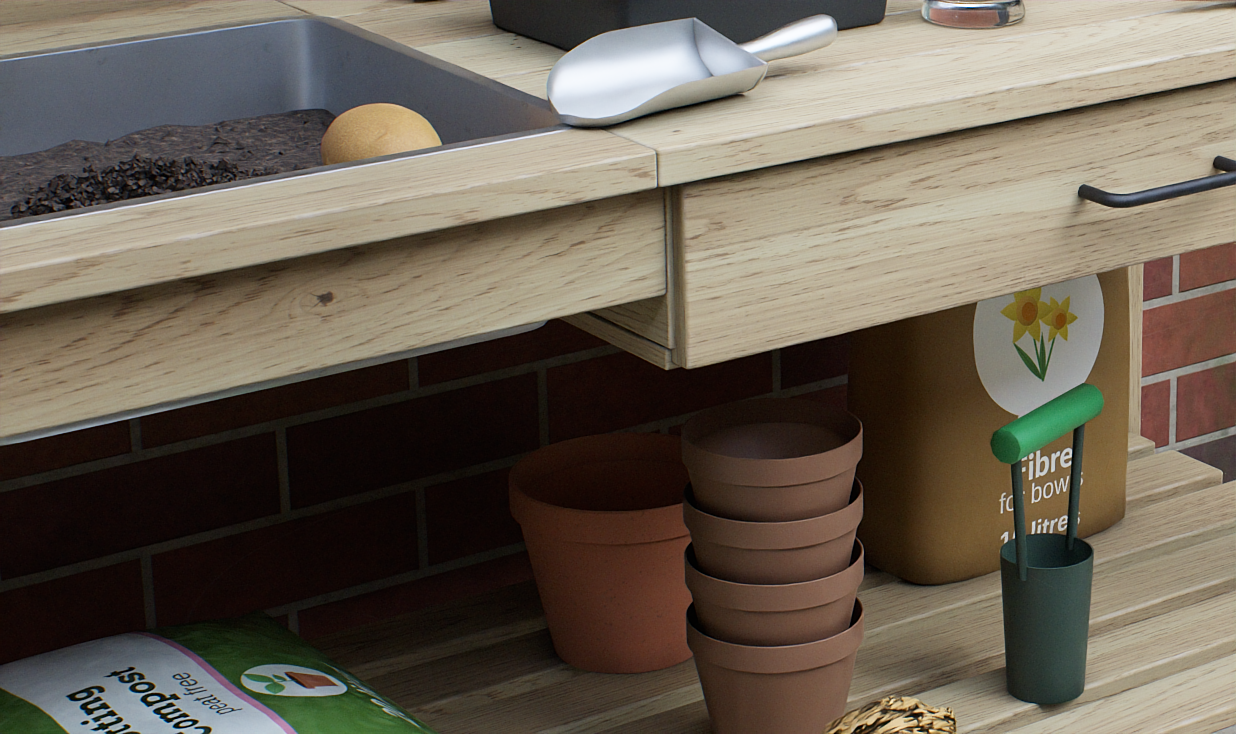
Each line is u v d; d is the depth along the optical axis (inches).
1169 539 106.73
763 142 77.06
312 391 97.13
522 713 92.87
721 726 88.97
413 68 82.97
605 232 75.88
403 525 100.36
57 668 85.33
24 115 82.19
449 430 100.64
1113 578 103.38
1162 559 104.98
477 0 89.35
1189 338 121.13
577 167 73.79
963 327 100.24
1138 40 86.73
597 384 103.91
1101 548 105.75
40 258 66.08
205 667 85.11
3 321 66.61
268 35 86.23
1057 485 104.57
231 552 96.62
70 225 68.31
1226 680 96.19
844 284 80.33
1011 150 82.89
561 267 75.30
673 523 93.51
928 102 80.12
